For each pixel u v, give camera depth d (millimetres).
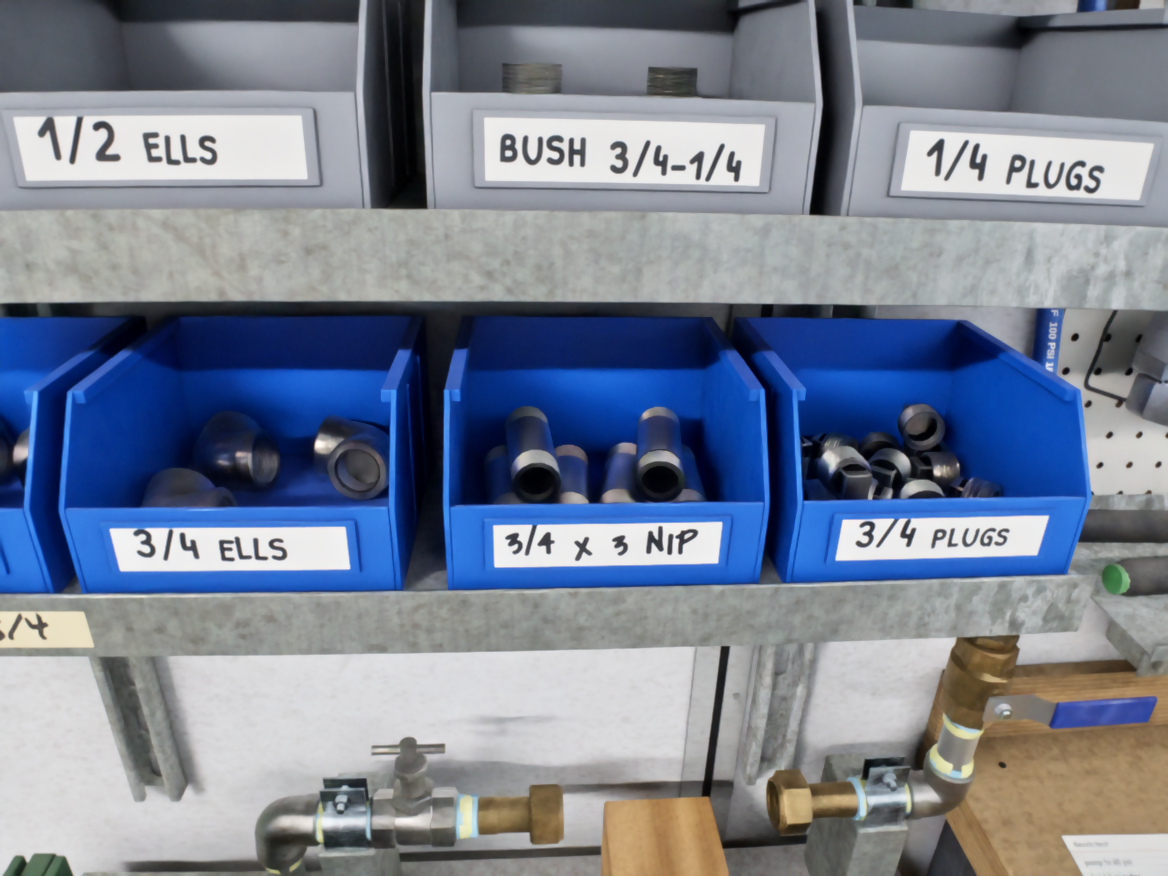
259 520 386
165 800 718
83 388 389
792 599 419
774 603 419
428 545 455
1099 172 342
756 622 423
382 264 332
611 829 646
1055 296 359
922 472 505
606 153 326
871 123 330
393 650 414
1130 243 351
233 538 387
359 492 484
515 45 448
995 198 344
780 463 431
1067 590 430
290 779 716
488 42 446
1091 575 428
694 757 735
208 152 314
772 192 339
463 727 704
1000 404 495
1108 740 727
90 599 389
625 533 401
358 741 703
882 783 617
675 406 547
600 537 401
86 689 660
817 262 345
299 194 326
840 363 542
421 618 407
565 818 761
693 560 411
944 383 554
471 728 705
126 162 313
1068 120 334
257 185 321
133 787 679
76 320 493
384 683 677
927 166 336
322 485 505
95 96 304
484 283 339
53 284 325
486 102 316
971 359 528
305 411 530
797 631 428
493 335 517
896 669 712
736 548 412
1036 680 704
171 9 427
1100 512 601
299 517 387
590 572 412
